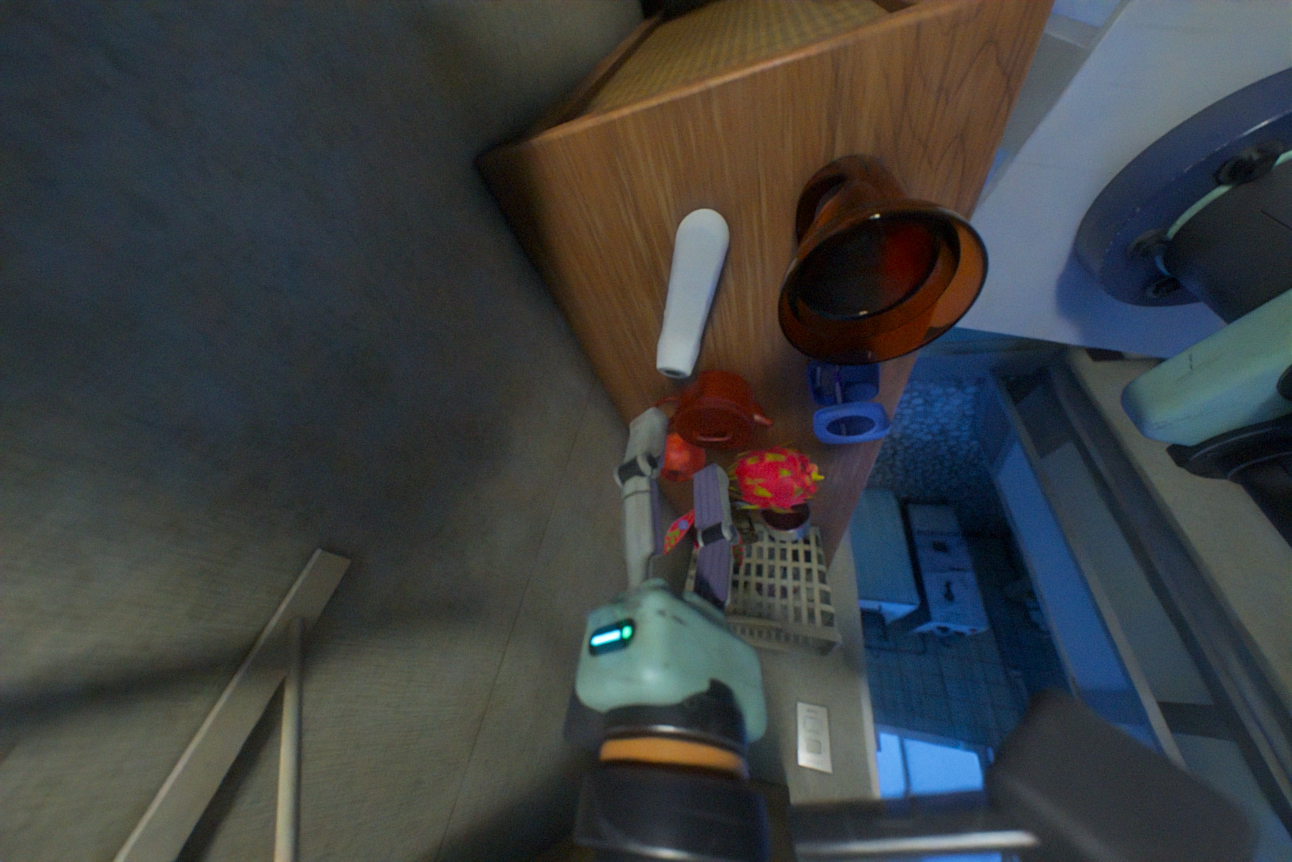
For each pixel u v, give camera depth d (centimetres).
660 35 54.3
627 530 13.1
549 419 35.9
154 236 12.5
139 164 12.2
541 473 34.4
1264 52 21.9
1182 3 21.2
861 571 187.3
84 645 10.9
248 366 14.9
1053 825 5.3
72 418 10.9
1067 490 107.7
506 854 28.2
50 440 10.5
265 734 15.0
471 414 26.5
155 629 12.3
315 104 17.2
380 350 20.2
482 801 26.1
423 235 22.9
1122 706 77.9
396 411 21.1
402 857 20.3
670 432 52.4
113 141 11.6
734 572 81.2
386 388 20.5
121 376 11.8
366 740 18.8
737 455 52.3
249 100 14.9
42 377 10.4
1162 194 25.5
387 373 20.6
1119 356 107.6
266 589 15.2
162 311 12.7
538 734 32.6
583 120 23.5
